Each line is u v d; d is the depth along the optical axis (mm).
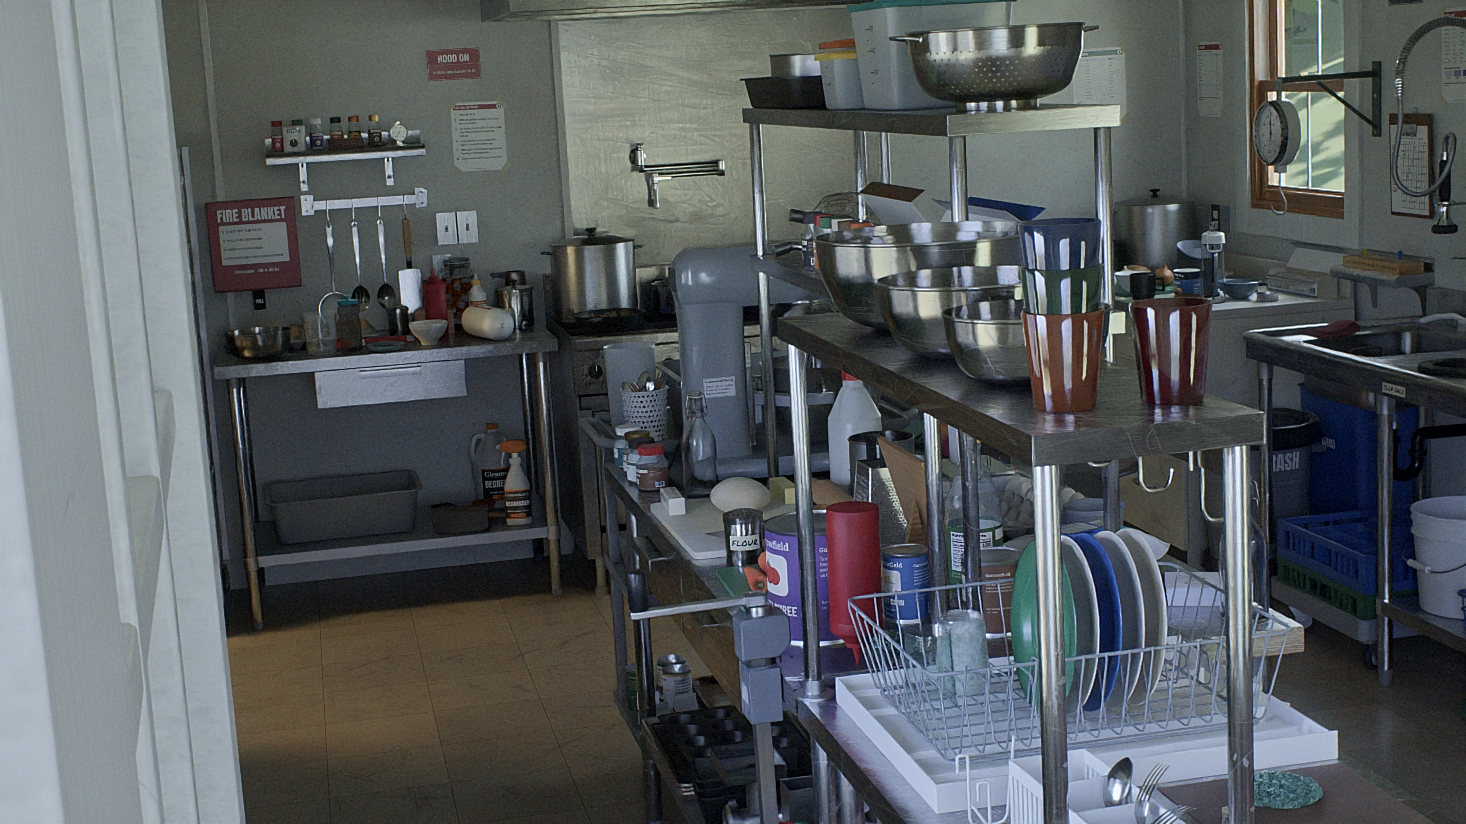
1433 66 6038
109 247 705
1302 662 5684
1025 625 2646
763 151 7411
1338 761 2451
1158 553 3363
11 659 206
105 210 703
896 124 3034
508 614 6669
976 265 2433
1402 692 5378
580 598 6822
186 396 936
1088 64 7638
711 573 3535
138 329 712
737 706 3299
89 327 505
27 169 241
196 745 962
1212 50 7470
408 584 7146
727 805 3890
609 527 5080
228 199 7018
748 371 4360
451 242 7167
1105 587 2559
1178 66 7721
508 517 6849
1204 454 1942
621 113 7274
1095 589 2591
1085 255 7416
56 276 266
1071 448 1811
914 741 2545
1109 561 2504
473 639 6394
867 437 3563
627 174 7313
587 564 7291
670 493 4004
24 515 205
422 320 6770
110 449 511
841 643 3066
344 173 7092
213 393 7042
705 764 4122
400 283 7123
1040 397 1995
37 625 207
